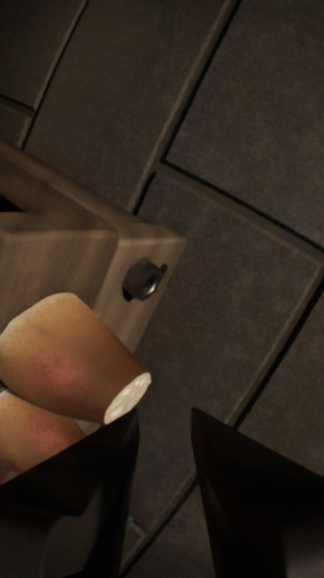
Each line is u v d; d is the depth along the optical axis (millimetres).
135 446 113
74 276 306
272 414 413
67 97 490
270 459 82
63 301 293
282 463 80
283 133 375
